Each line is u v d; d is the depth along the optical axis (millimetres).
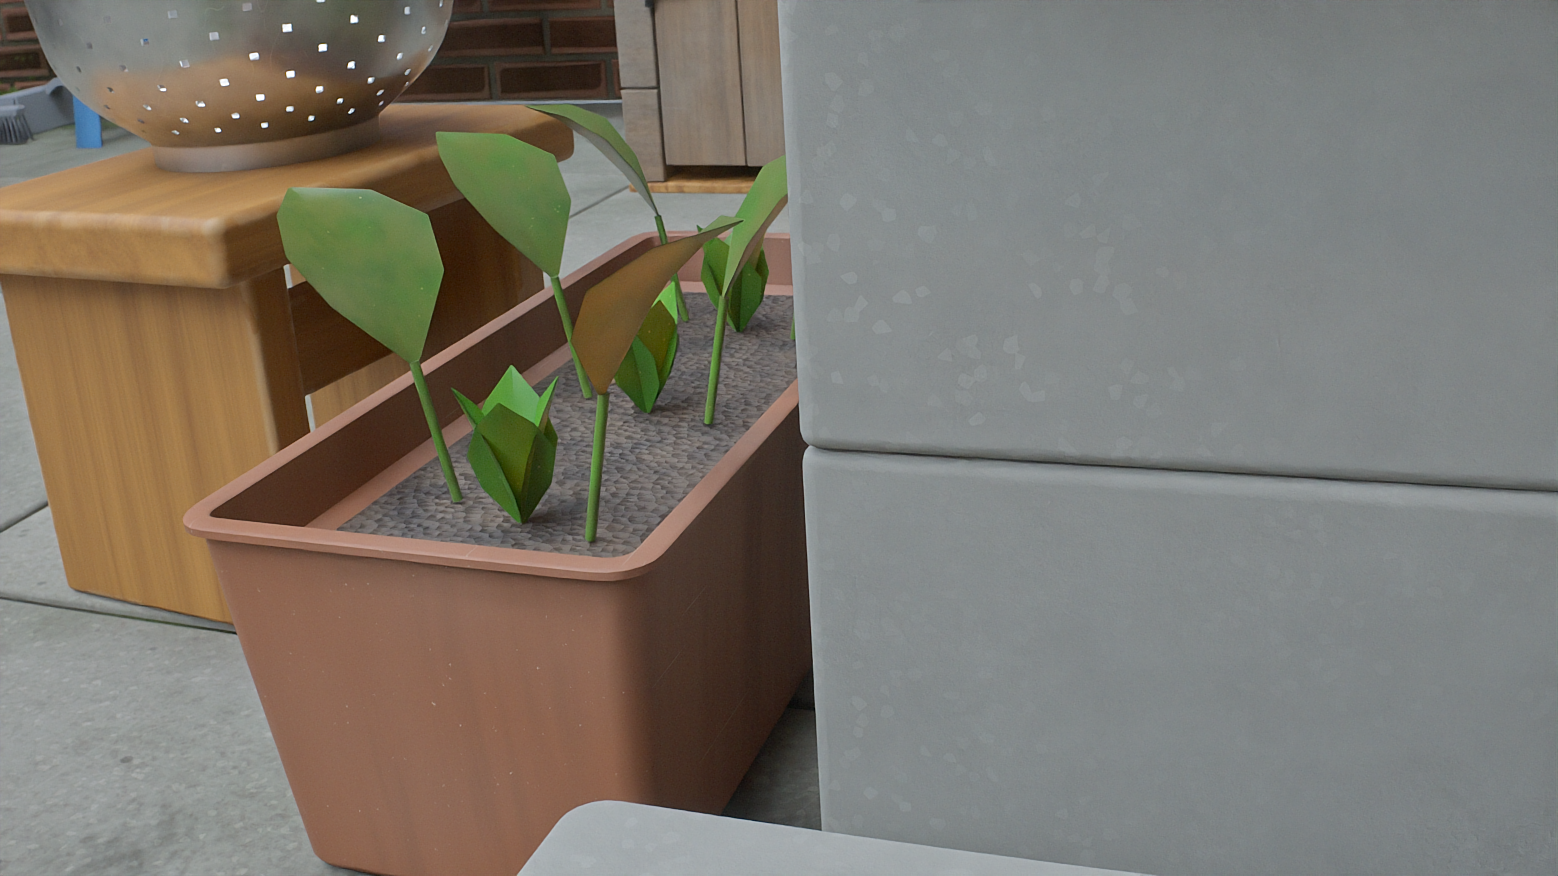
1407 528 423
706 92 1783
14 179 2273
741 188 1811
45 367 814
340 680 560
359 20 765
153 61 738
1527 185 383
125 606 855
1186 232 414
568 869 386
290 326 761
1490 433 407
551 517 618
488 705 542
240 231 702
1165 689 463
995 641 476
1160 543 448
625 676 519
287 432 767
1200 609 451
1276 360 418
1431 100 383
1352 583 433
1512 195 385
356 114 822
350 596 541
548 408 597
